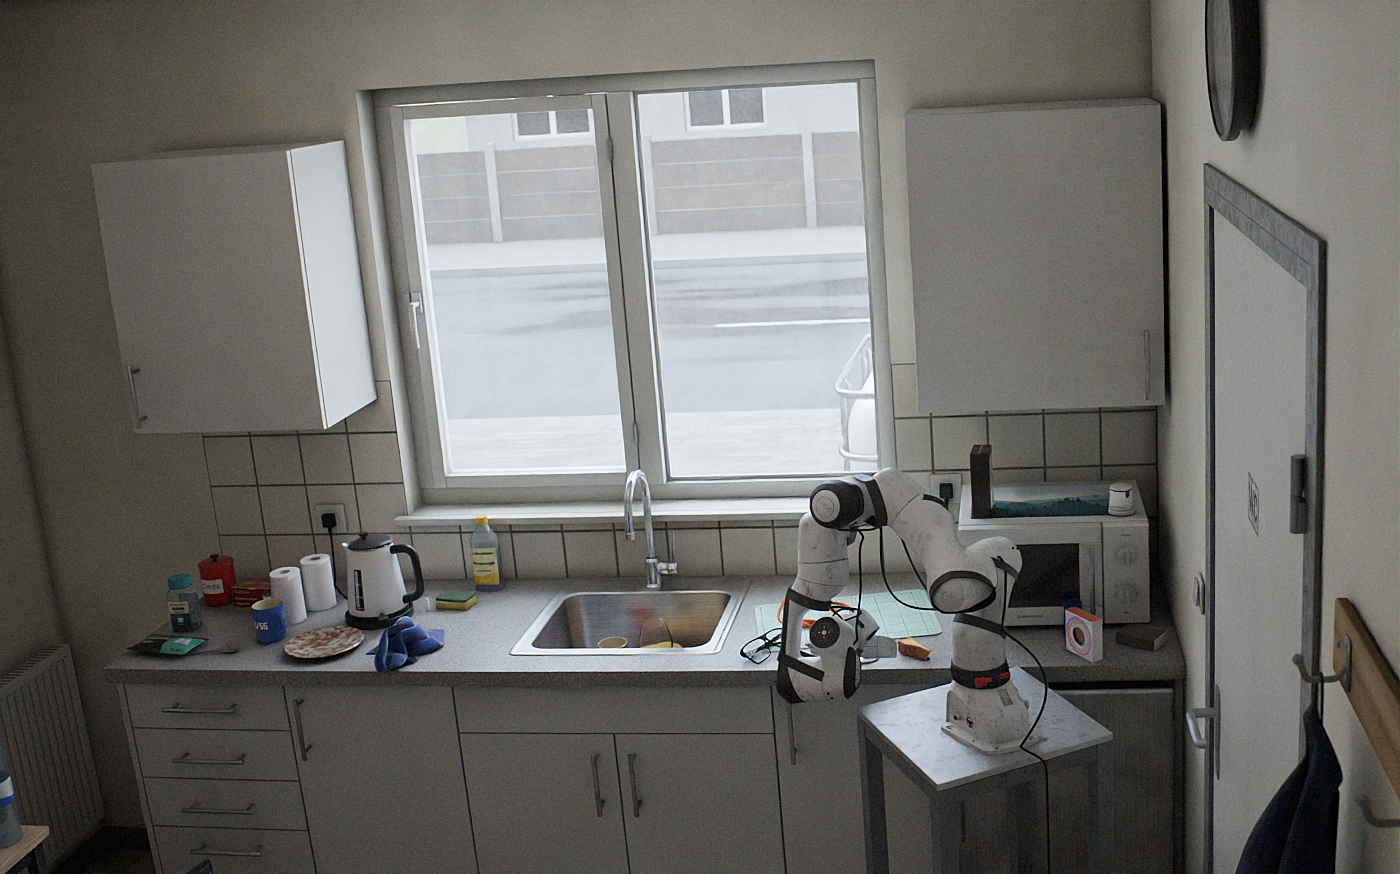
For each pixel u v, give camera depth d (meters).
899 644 3.456
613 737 3.524
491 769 3.574
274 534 4.131
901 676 3.377
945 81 3.690
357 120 3.848
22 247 4.014
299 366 3.657
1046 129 3.366
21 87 3.913
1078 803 3.407
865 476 3.093
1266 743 2.218
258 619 3.680
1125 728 3.356
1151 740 3.356
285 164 3.547
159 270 3.637
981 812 3.434
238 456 4.087
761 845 3.551
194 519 4.145
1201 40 2.701
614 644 3.830
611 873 3.607
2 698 3.871
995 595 2.933
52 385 4.097
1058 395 3.497
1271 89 2.009
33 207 3.985
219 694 3.601
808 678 3.121
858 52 3.694
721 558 4.021
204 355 3.675
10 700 3.899
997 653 2.980
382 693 3.556
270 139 3.880
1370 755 1.542
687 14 3.711
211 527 4.146
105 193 3.606
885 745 3.025
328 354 3.726
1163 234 3.511
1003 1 3.635
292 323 3.634
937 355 3.503
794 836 3.537
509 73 3.784
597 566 4.058
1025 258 3.434
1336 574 1.696
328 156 3.761
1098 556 3.485
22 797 3.920
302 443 4.060
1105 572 3.492
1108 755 2.969
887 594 3.819
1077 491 3.723
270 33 3.818
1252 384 2.264
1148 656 3.357
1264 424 2.165
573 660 3.513
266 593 3.905
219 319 3.650
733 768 3.512
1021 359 3.487
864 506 3.058
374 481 4.065
